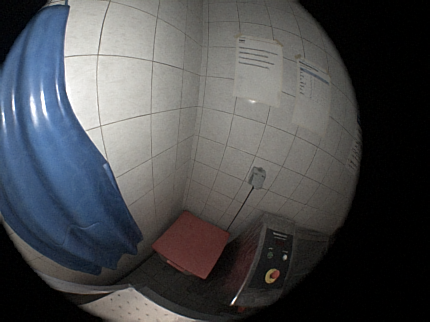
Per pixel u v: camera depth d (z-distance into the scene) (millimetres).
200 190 720
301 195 299
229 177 563
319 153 216
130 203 371
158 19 201
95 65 158
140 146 336
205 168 643
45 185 105
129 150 306
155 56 260
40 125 83
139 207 423
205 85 490
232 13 244
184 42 319
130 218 313
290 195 348
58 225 119
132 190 362
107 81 194
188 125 535
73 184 146
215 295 156
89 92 172
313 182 246
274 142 373
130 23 158
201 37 382
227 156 538
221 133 523
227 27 303
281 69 253
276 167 388
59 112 113
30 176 79
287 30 131
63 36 59
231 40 327
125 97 244
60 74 91
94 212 190
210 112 523
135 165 342
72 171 143
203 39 395
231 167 540
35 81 55
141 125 314
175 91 381
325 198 165
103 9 90
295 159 316
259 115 387
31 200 69
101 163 211
